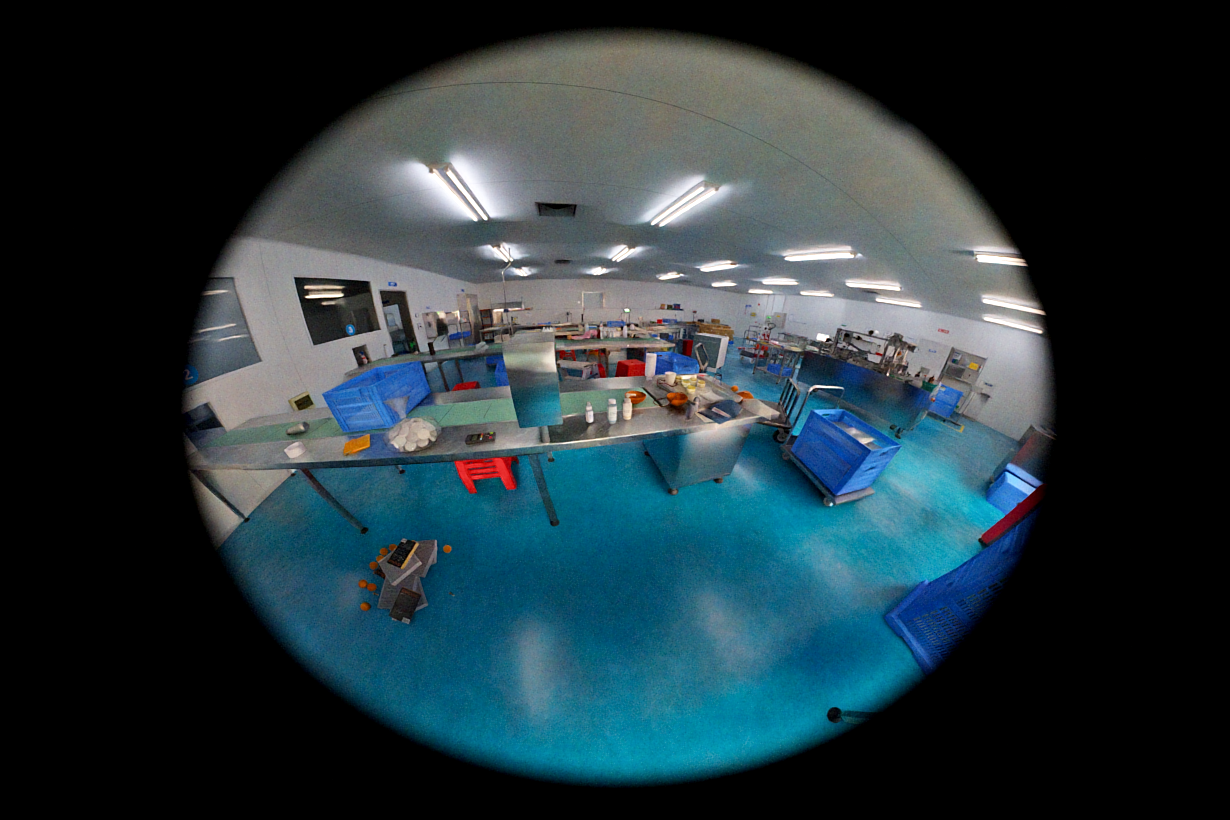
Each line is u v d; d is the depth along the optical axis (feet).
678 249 12.234
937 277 5.062
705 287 32.369
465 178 3.622
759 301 31.137
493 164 3.297
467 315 20.611
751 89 1.145
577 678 1.643
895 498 3.988
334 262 5.250
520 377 2.254
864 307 16.705
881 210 3.059
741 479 5.404
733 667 1.676
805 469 4.968
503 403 4.043
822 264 9.636
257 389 2.968
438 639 1.783
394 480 4.679
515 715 1.072
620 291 30.076
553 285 27.429
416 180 3.071
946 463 4.794
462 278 19.343
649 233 9.553
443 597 2.421
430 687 1.122
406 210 4.348
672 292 31.853
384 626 1.666
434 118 1.440
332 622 1.335
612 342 10.594
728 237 8.850
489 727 0.858
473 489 4.677
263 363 3.126
